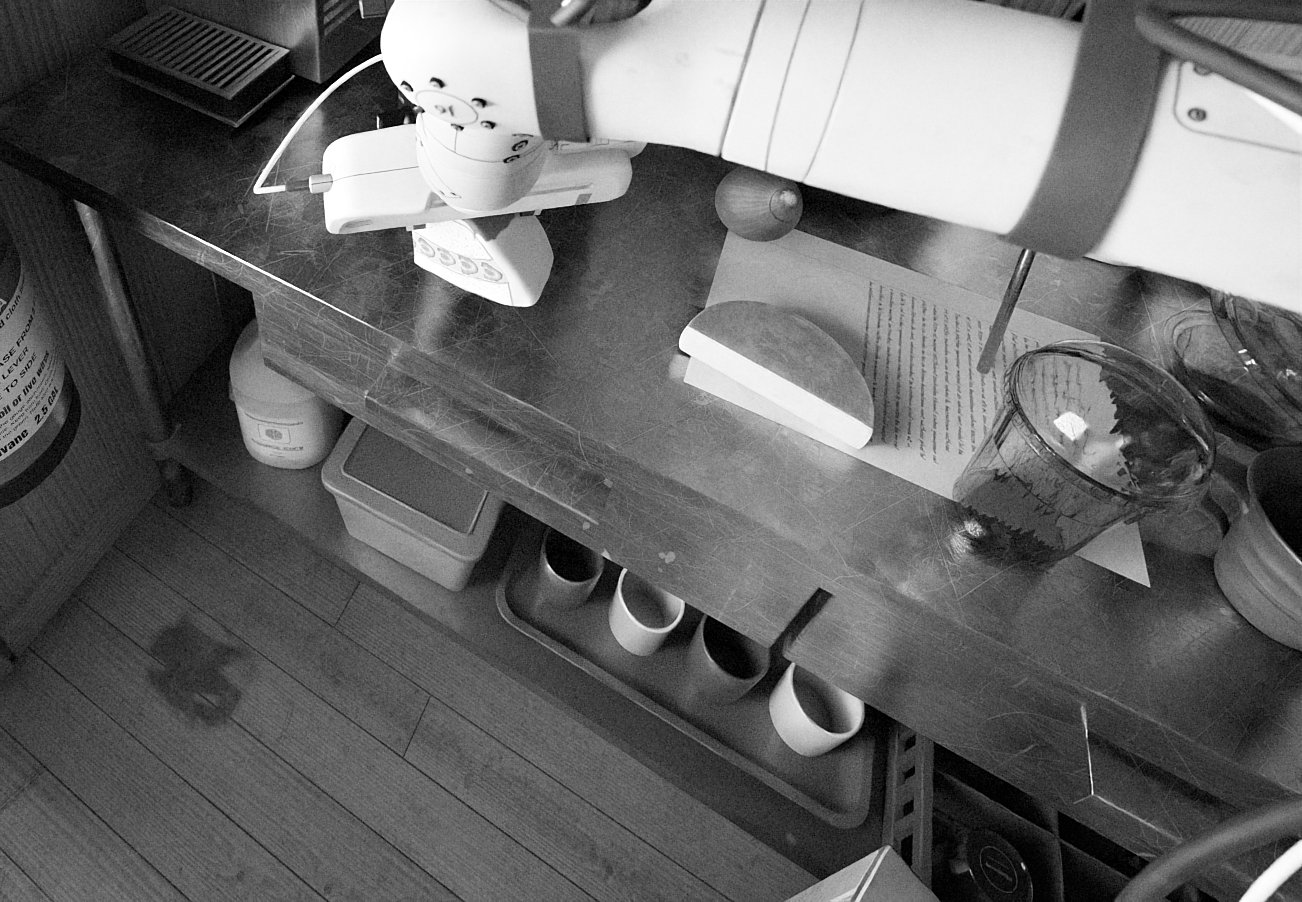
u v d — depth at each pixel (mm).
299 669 1175
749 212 674
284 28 839
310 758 1092
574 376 599
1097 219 200
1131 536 516
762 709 952
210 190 745
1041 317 658
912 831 820
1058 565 501
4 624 1124
